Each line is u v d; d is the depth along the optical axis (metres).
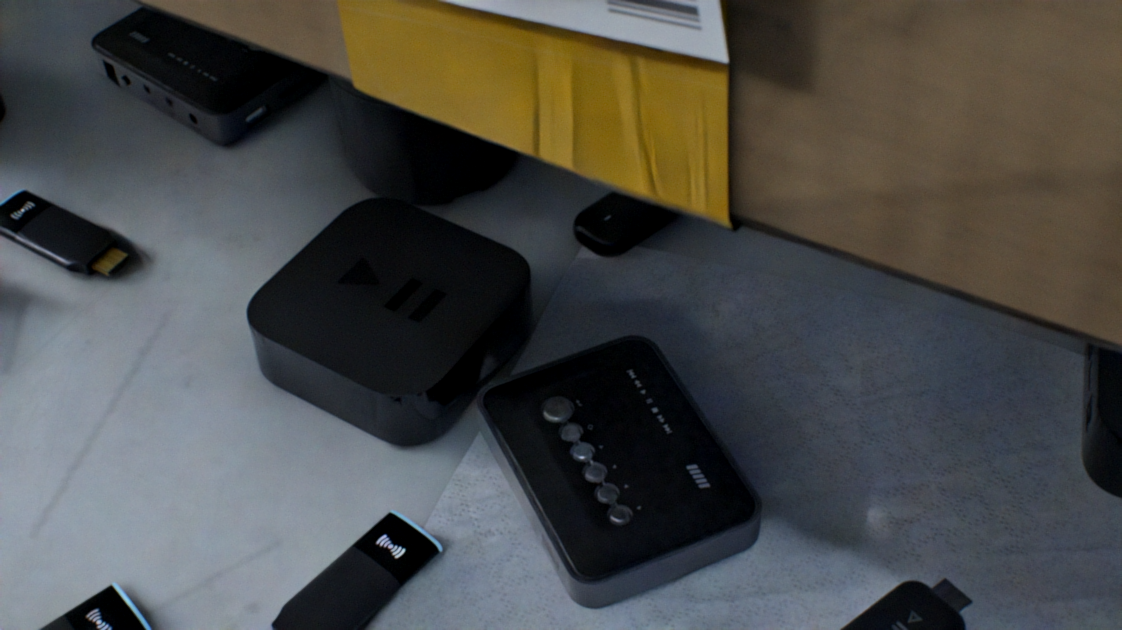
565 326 0.698
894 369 0.674
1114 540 0.608
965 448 0.642
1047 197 0.126
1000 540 0.610
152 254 0.741
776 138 0.138
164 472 0.649
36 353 0.699
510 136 0.157
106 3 0.887
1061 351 0.678
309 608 0.589
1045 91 0.118
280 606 0.602
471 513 0.628
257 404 0.674
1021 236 0.131
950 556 0.606
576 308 0.705
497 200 0.760
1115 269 0.129
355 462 0.650
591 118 0.148
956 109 0.124
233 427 0.665
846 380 0.670
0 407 0.677
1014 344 0.681
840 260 0.723
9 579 0.614
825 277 0.716
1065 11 0.112
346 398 0.646
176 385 0.683
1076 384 0.664
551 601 0.598
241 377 0.685
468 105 0.157
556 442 0.622
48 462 0.655
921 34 0.120
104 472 0.650
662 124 0.144
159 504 0.638
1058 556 0.604
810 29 0.126
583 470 0.613
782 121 0.136
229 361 0.692
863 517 0.620
